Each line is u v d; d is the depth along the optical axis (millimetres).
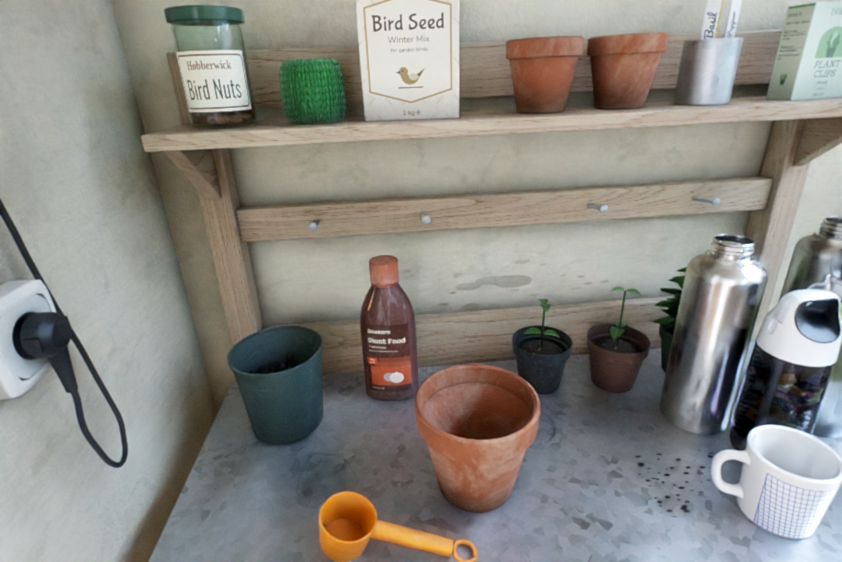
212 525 540
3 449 399
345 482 589
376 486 582
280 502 566
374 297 667
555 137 728
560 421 676
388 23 535
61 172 494
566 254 807
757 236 788
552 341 764
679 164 762
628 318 828
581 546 500
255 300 765
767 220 766
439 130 545
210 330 805
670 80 676
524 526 524
